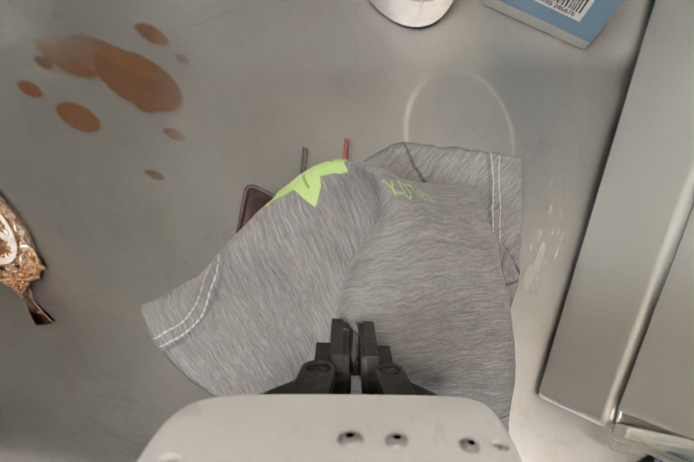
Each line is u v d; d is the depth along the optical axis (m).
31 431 0.194
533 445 0.301
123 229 0.177
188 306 0.179
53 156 0.161
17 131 0.156
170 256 0.186
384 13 0.176
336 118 0.187
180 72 0.164
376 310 0.167
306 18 0.171
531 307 0.257
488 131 0.210
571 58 0.210
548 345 0.272
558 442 0.308
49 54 0.151
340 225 0.177
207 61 0.166
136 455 0.213
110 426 0.204
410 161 0.199
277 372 0.204
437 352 0.203
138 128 0.166
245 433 0.085
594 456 0.327
